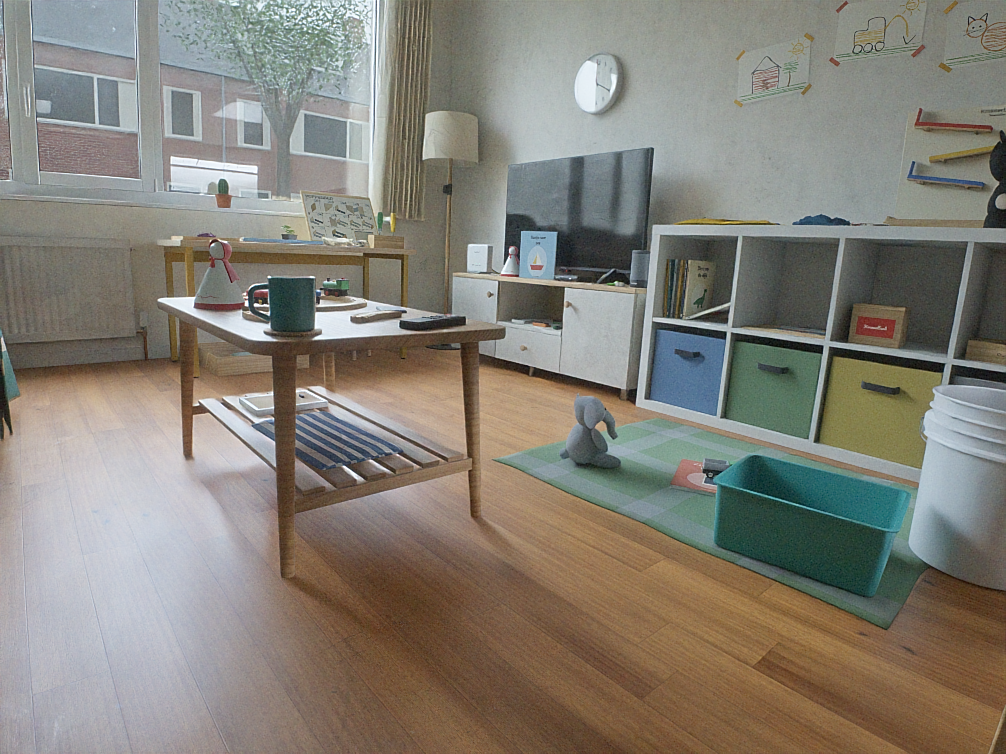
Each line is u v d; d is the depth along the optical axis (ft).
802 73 7.082
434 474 4.059
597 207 9.080
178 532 3.881
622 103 9.214
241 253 9.925
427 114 11.207
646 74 8.815
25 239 8.050
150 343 9.646
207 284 4.339
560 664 2.807
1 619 2.820
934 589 3.579
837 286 5.937
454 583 3.479
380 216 10.236
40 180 8.388
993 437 3.446
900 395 5.620
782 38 7.215
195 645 2.775
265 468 5.126
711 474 5.282
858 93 6.631
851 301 6.293
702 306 7.858
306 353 3.089
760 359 6.719
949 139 5.728
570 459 5.748
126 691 2.435
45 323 8.416
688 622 3.186
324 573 3.504
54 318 8.482
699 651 2.939
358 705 2.472
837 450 6.089
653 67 8.707
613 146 9.443
